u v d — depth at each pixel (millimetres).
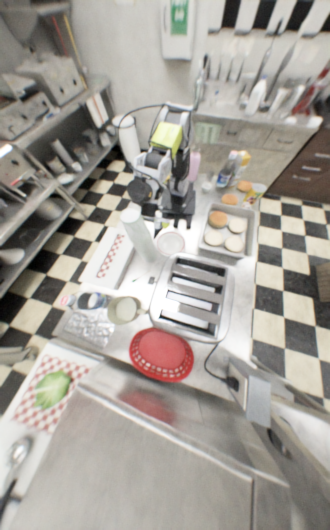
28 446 381
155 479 271
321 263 1553
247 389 346
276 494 251
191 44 1251
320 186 1669
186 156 486
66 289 1453
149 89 1660
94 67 1615
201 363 471
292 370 1149
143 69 1524
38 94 1199
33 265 1573
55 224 1457
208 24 1181
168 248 654
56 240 1714
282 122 1247
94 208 1933
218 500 253
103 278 555
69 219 1854
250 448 307
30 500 276
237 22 1138
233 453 284
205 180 846
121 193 2055
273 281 1470
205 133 1433
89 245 1679
